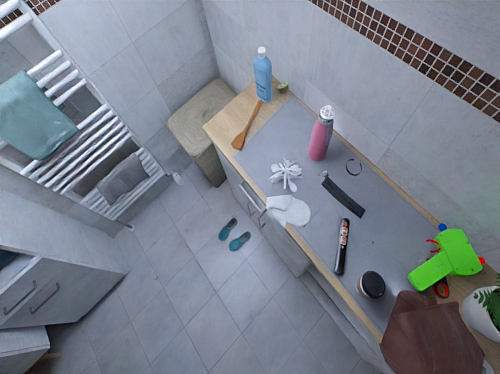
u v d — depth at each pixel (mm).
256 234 1753
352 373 1391
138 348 1575
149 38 1176
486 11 426
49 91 945
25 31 858
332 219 833
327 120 726
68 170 1192
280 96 1056
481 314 609
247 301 1598
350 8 620
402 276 743
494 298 583
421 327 645
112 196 1479
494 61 456
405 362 650
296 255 1074
